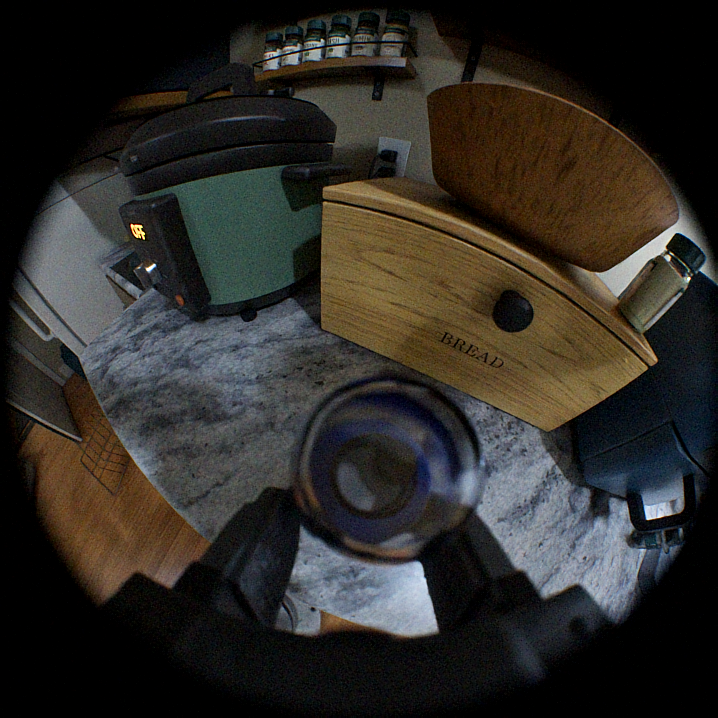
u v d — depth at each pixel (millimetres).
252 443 201
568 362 166
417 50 135
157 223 128
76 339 417
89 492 541
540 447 238
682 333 89
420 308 210
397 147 306
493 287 159
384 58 140
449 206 171
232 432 203
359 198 149
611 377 145
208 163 118
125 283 325
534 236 121
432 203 163
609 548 138
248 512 53
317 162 194
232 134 106
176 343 254
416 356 262
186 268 187
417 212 142
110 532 483
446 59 136
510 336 183
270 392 238
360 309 245
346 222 171
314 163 191
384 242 173
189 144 94
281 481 185
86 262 364
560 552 149
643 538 116
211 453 185
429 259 168
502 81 135
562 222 95
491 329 189
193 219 156
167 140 81
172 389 214
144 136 70
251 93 109
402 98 223
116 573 368
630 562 112
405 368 286
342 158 361
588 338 138
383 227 163
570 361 164
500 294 160
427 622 114
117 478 670
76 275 343
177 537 629
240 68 80
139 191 114
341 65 161
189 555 597
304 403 237
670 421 90
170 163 101
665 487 102
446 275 172
